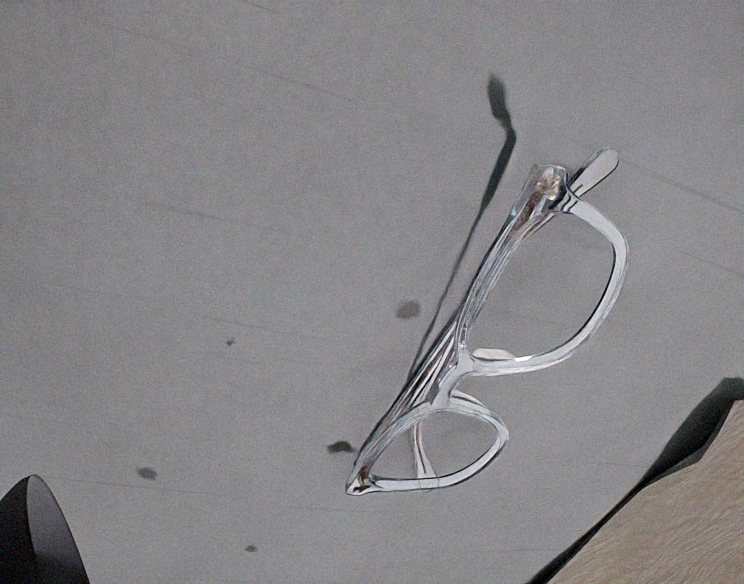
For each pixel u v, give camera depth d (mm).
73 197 149
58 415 188
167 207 157
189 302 175
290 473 229
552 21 151
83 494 211
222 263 170
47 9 124
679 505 309
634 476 292
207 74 140
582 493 288
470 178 173
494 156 170
